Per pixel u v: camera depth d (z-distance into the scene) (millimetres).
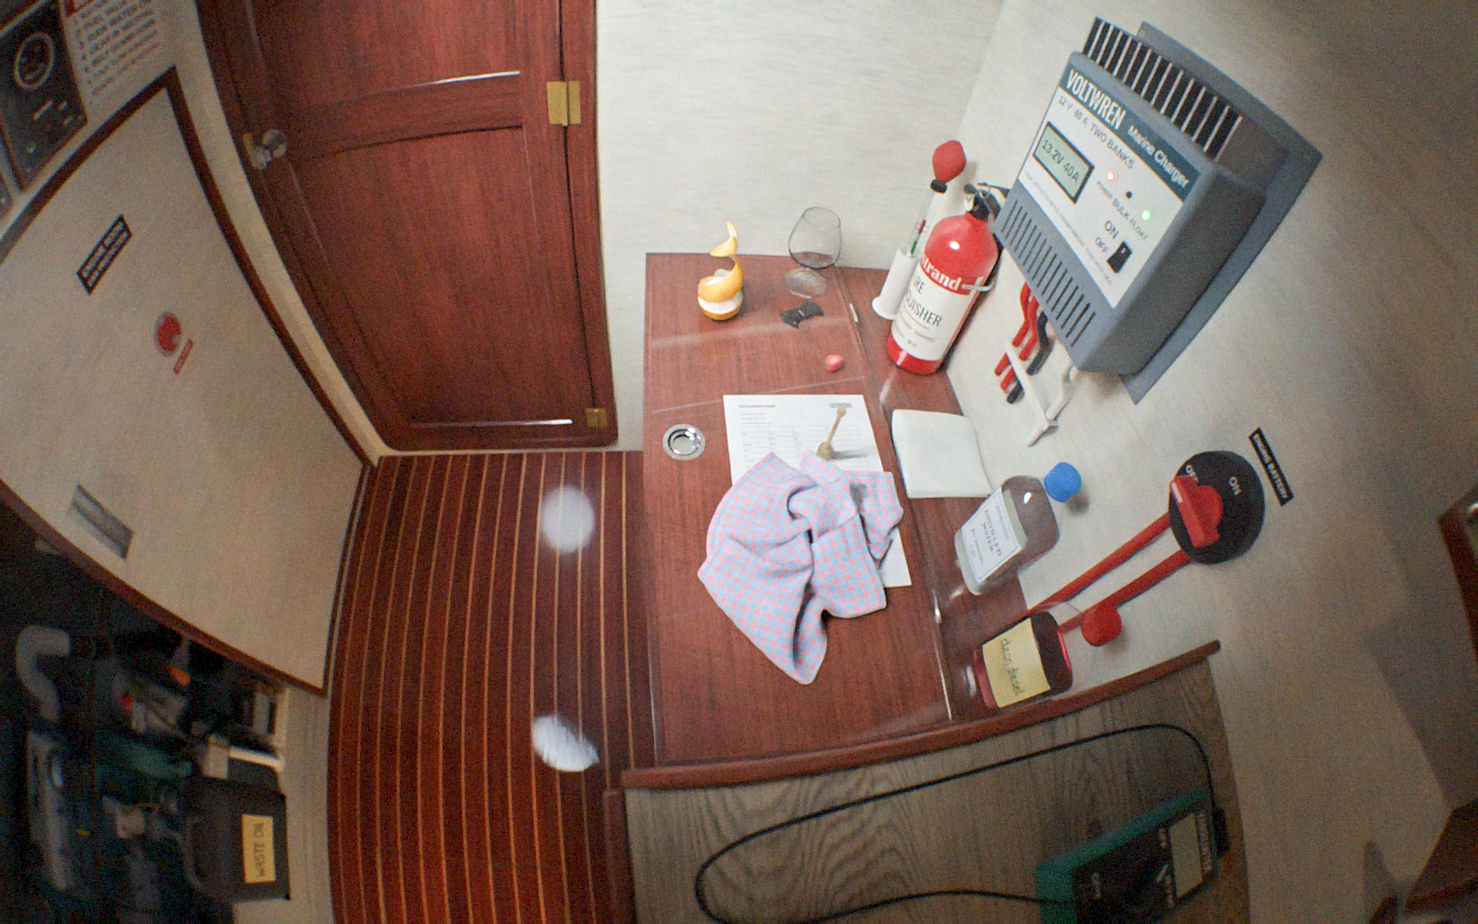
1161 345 458
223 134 554
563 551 1305
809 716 571
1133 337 441
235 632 697
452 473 1373
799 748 550
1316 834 206
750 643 611
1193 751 335
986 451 808
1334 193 233
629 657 1188
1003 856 291
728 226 769
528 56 629
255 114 549
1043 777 325
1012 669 556
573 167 796
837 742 558
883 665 613
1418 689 156
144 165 410
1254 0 238
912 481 776
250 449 804
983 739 340
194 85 451
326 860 769
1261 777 289
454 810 924
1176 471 448
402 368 1112
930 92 752
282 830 755
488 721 1052
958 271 726
